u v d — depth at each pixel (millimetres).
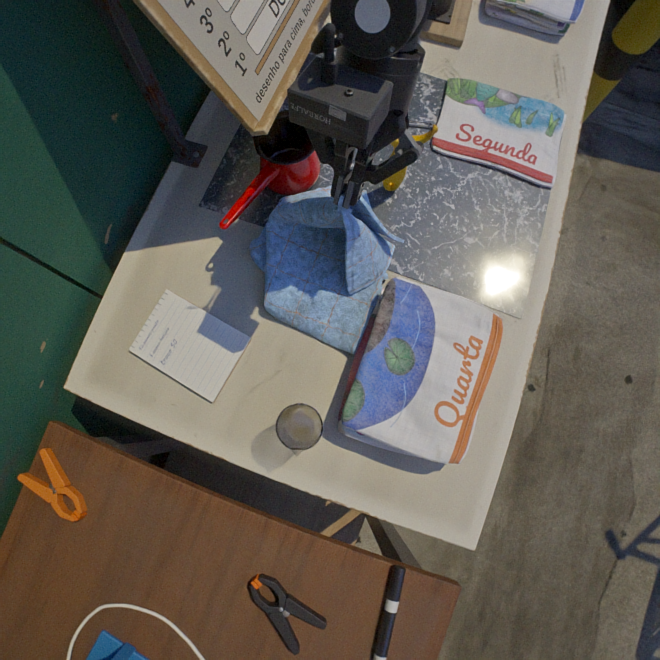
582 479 1264
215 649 508
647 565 1207
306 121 308
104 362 588
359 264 539
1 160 391
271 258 576
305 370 584
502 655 1160
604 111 1547
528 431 1299
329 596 522
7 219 423
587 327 1366
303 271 582
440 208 630
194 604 520
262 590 524
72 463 558
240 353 582
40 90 403
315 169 606
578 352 1348
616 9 1656
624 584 1196
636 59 1033
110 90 499
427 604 519
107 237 615
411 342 531
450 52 697
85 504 544
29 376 543
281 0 455
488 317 539
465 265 612
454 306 544
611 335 1360
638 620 1175
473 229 623
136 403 576
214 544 537
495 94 658
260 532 540
